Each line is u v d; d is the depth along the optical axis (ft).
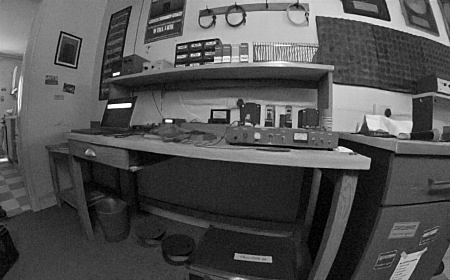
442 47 1.994
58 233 2.690
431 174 0.958
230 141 1.977
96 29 4.912
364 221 1.413
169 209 4.221
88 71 5.011
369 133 1.774
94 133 2.362
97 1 4.535
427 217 0.956
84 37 4.510
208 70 3.005
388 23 2.593
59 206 3.724
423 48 2.264
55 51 3.583
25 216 2.684
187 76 3.454
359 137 1.798
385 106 2.766
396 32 2.519
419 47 2.316
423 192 0.992
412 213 1.032
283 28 3.407
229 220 3.776
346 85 3.123
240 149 1.734
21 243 1.818
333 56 3.088
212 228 3.404
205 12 3.825
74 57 4.315
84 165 5.148
